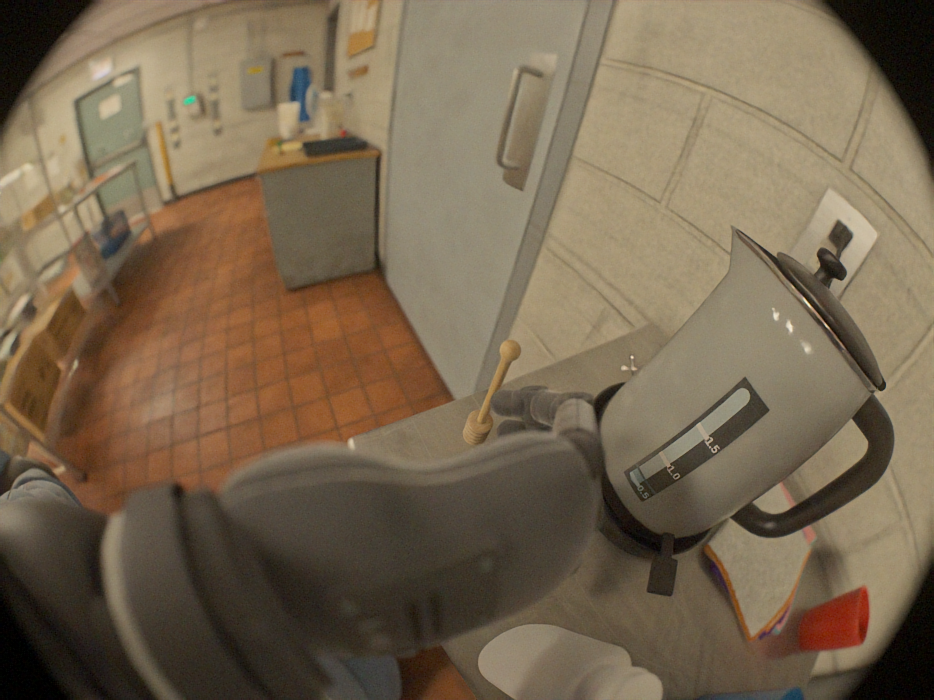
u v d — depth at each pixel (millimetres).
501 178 631
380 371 1337
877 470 51
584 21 267
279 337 1368
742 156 206
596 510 79
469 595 56
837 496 81
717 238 287
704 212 290
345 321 1503
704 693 93
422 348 1461
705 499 137
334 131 1457
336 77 1763
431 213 995
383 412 1208
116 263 1254
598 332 541
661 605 161
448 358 1224
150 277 1533
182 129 1921
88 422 771
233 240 1929
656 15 172
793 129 125
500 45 437
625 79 286
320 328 1447
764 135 164
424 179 963
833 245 138
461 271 933
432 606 51
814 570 148
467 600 56
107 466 705
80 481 589
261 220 2177
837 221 116
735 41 114
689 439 141
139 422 894
